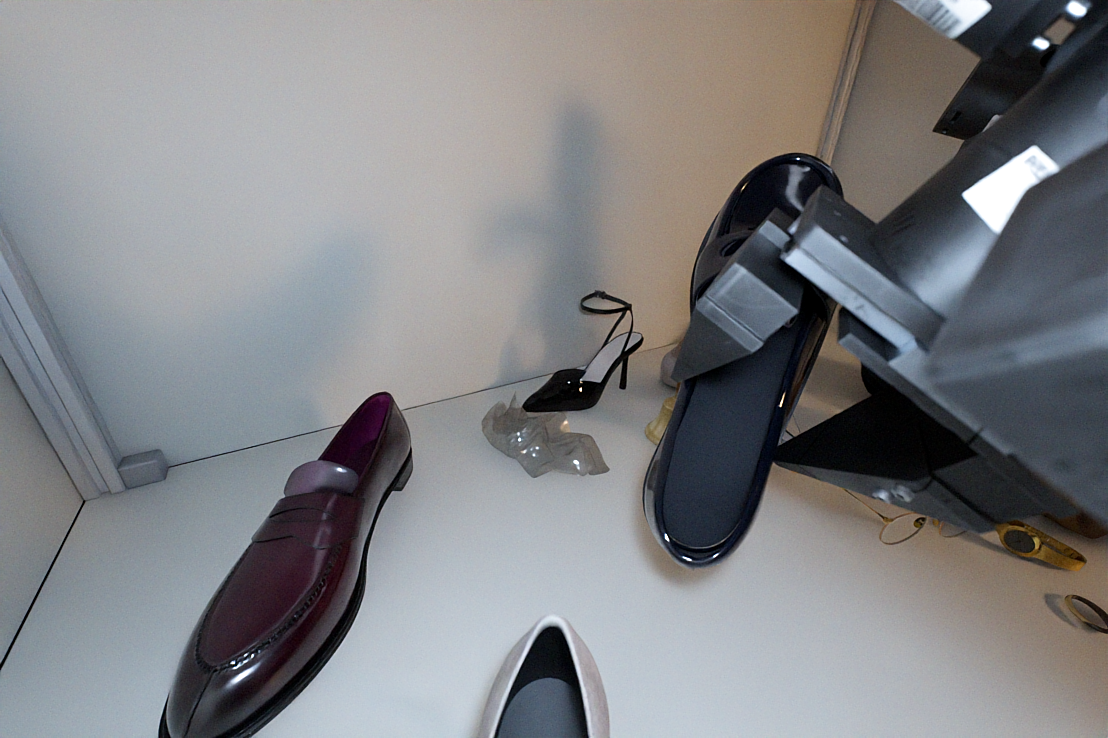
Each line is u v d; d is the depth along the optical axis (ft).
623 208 2.334
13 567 0.950
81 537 1.165
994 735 0.816
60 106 1.060
